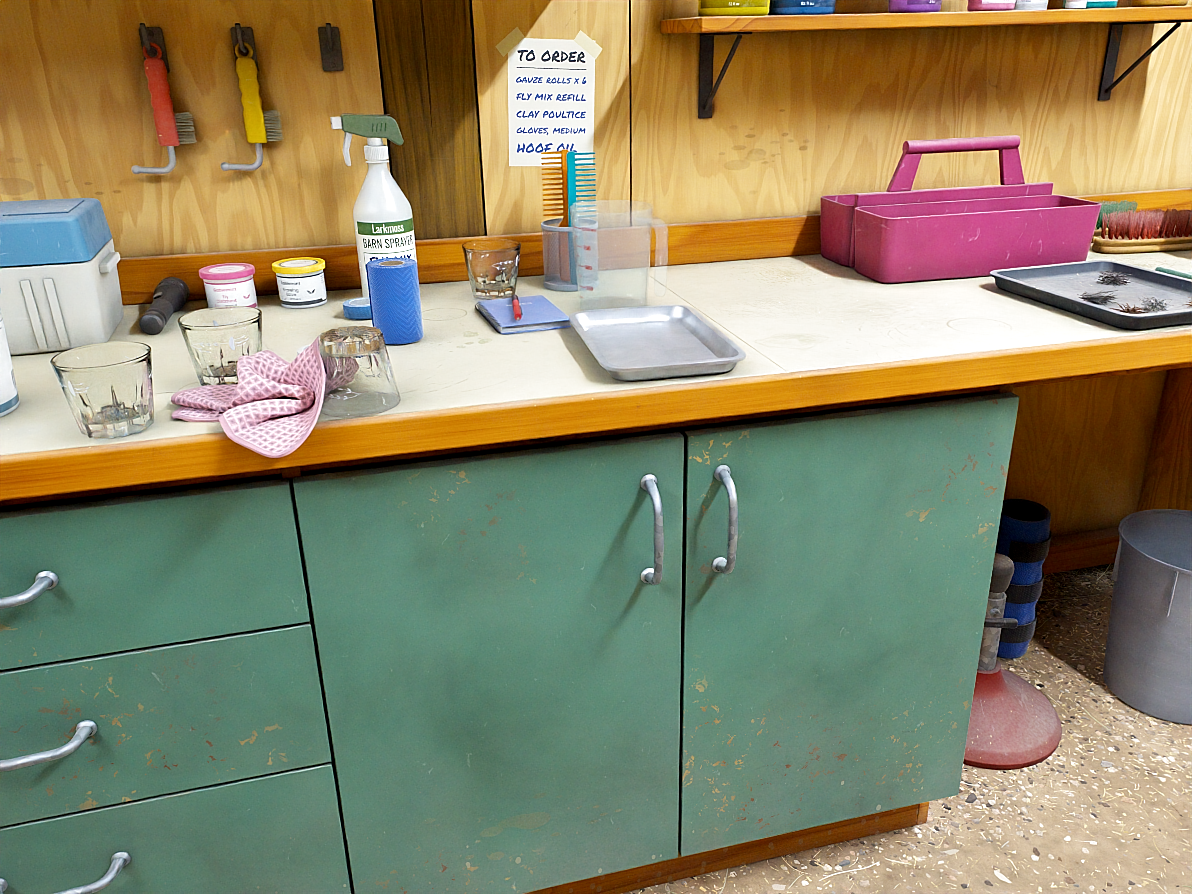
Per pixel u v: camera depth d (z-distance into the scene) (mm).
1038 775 1720
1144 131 1852
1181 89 1840
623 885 1485
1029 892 1489
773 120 1653
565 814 1311
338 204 1518
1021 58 1731
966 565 1336
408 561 1110
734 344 1165
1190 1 1777
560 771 1282
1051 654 2053
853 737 1401
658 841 1375
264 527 1050
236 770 1152
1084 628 2141
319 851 1226
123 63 1376
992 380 1196
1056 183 1843
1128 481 2172
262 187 1480
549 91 1538
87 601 1029
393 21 1444
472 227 1584
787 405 1132
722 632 1268
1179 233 1733
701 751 1334
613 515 1160
